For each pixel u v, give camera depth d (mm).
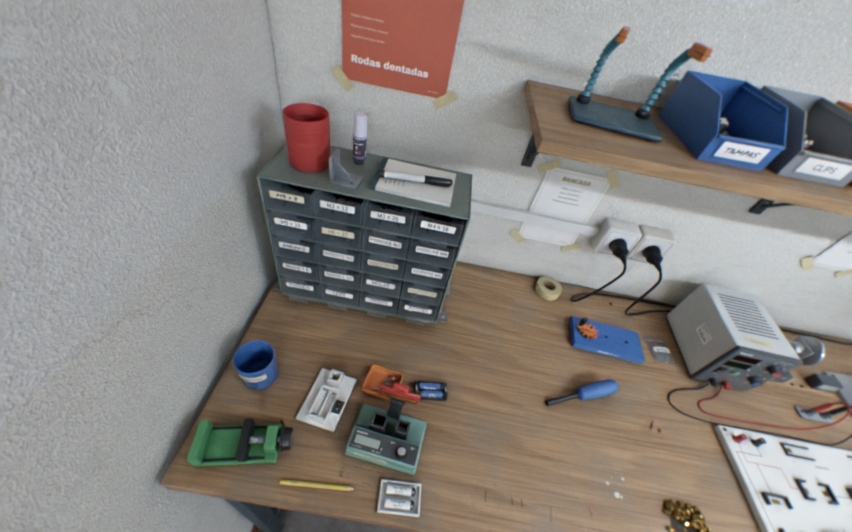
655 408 805
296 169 645
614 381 789
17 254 325
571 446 717
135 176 431
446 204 639
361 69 695
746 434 779
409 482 629
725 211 821
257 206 755
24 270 333
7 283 322
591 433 742
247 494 582
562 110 586
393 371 746
